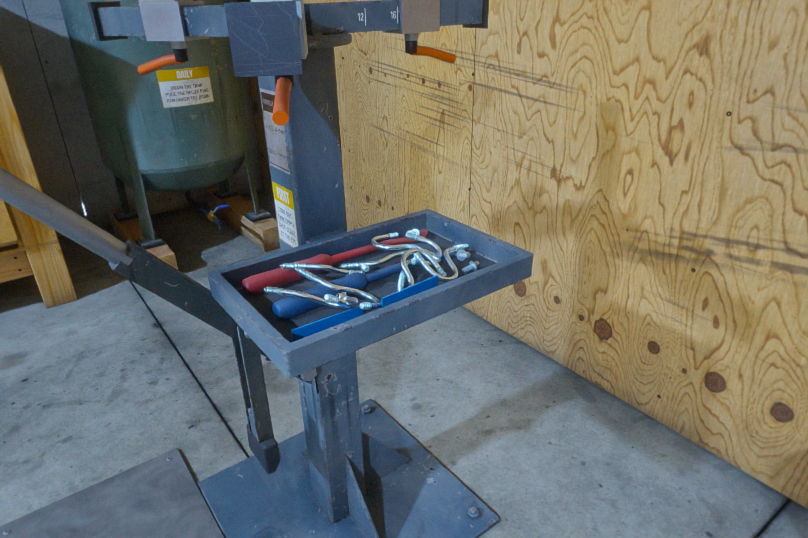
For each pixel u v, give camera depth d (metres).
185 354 1.492
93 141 2.190
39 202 0.571
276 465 0.865
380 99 1.695
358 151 1.884
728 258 0.983
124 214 2.157
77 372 1.431
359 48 1.707
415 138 1.611
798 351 0.934
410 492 1.055
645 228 1.098
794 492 1.008
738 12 0.862
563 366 1.406
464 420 1.239
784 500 1.028
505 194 1.382
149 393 1.349
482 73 1.328
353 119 1.852
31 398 1.342
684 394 1.134
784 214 0.891
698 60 0.929
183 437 1.212
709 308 1.038
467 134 1.430
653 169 1.049
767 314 0.957
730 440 1.081
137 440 1.207
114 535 0.986
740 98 0.895
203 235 2.226
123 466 1.141
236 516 1.016
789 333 0.937
